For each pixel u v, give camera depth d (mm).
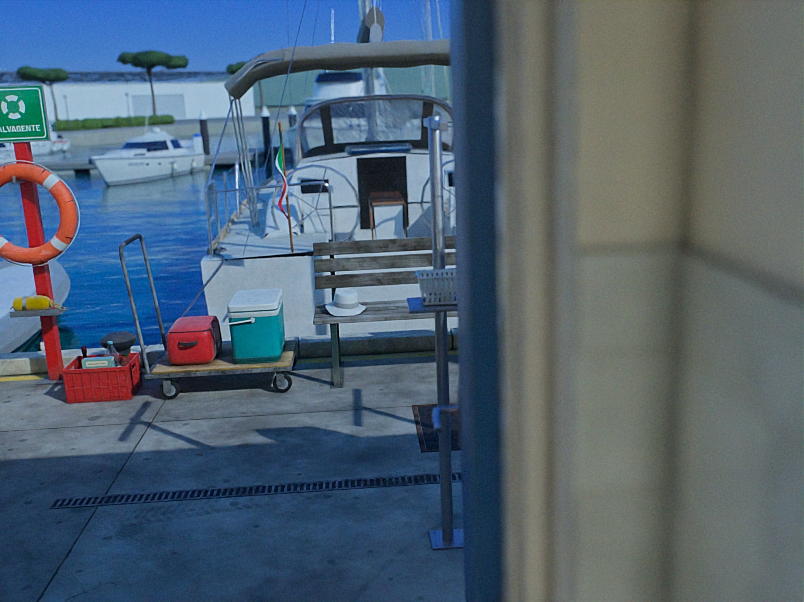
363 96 9897
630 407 800
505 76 851
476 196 959
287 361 5039
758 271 628
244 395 5038
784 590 599
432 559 3147
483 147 945
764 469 620
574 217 758
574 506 822
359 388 5072
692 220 747
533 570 952
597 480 817
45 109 5042
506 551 1001
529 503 931
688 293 746
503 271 912
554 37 793
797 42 556
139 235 5179
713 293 693
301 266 6939
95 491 3841
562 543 879
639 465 815
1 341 8364
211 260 6886
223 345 5441
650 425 806
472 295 988
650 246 769
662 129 744
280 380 5025
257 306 4936
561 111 782
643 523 831
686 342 757
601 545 834
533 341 886
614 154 746
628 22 720
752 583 650
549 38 813
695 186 737
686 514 780
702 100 712
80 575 3144
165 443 4361
